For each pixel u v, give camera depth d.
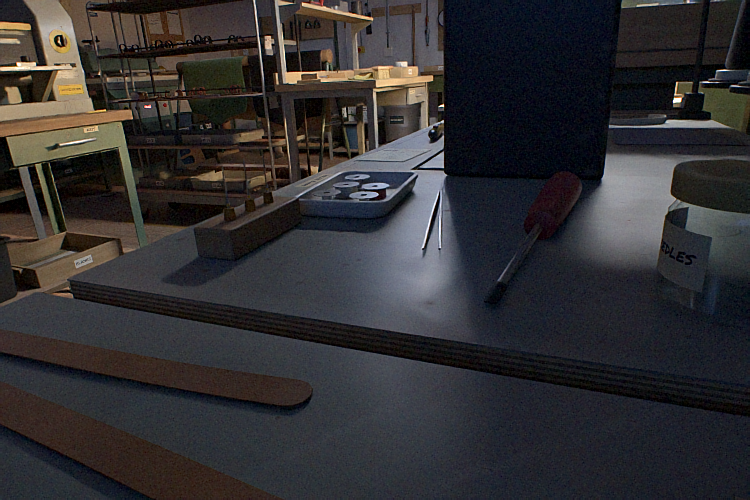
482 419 0.163
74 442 0.158
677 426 0.154
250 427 0.165
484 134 0.505
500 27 0.465
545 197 0.340
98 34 4.923
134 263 0.324
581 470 0.139
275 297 0.263
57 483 0.144
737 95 3.053
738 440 0.146
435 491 0.135
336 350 0.209
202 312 0.266
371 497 0.135
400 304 0.247
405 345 0.222
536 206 0.335
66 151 1.580
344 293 0.263
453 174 0.533
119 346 0.221
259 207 0.362
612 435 0.152
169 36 5.783
